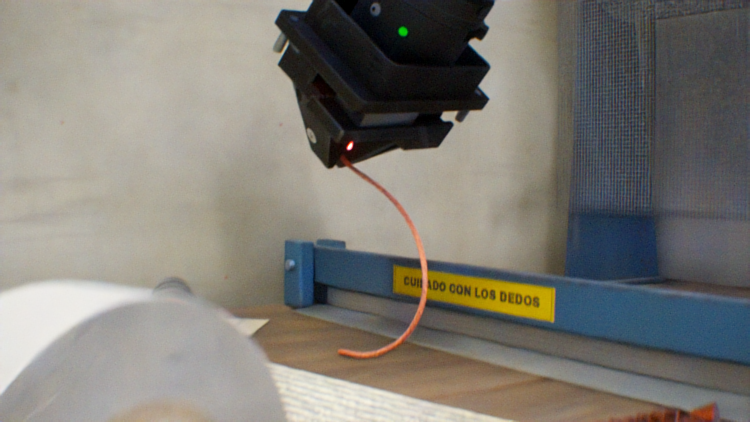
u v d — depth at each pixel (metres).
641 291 0.390
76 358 0.095
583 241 0.783
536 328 0.451
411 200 0.727
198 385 0.115
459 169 0.757
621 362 0.404
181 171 0.606
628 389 0.374
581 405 0.355
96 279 0.572
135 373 0.104
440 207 0.746
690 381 0.370
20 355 0.090
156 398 0.108
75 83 0.557
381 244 0.711
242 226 0.636
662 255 0.916
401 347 0.484
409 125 0.418
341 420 0.311
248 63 0.633
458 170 0.756
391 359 0.449
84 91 0.561
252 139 0.638
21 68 0.535
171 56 0.597
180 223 0.607
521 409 0.349
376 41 0.395
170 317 0.110
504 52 0.784
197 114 0.611
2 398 0.085
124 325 0.102
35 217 0.545
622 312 0.399
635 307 0.392
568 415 0.339
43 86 0.544
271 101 0.646
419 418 0.316
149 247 0.594
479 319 0.489
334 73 0.381
